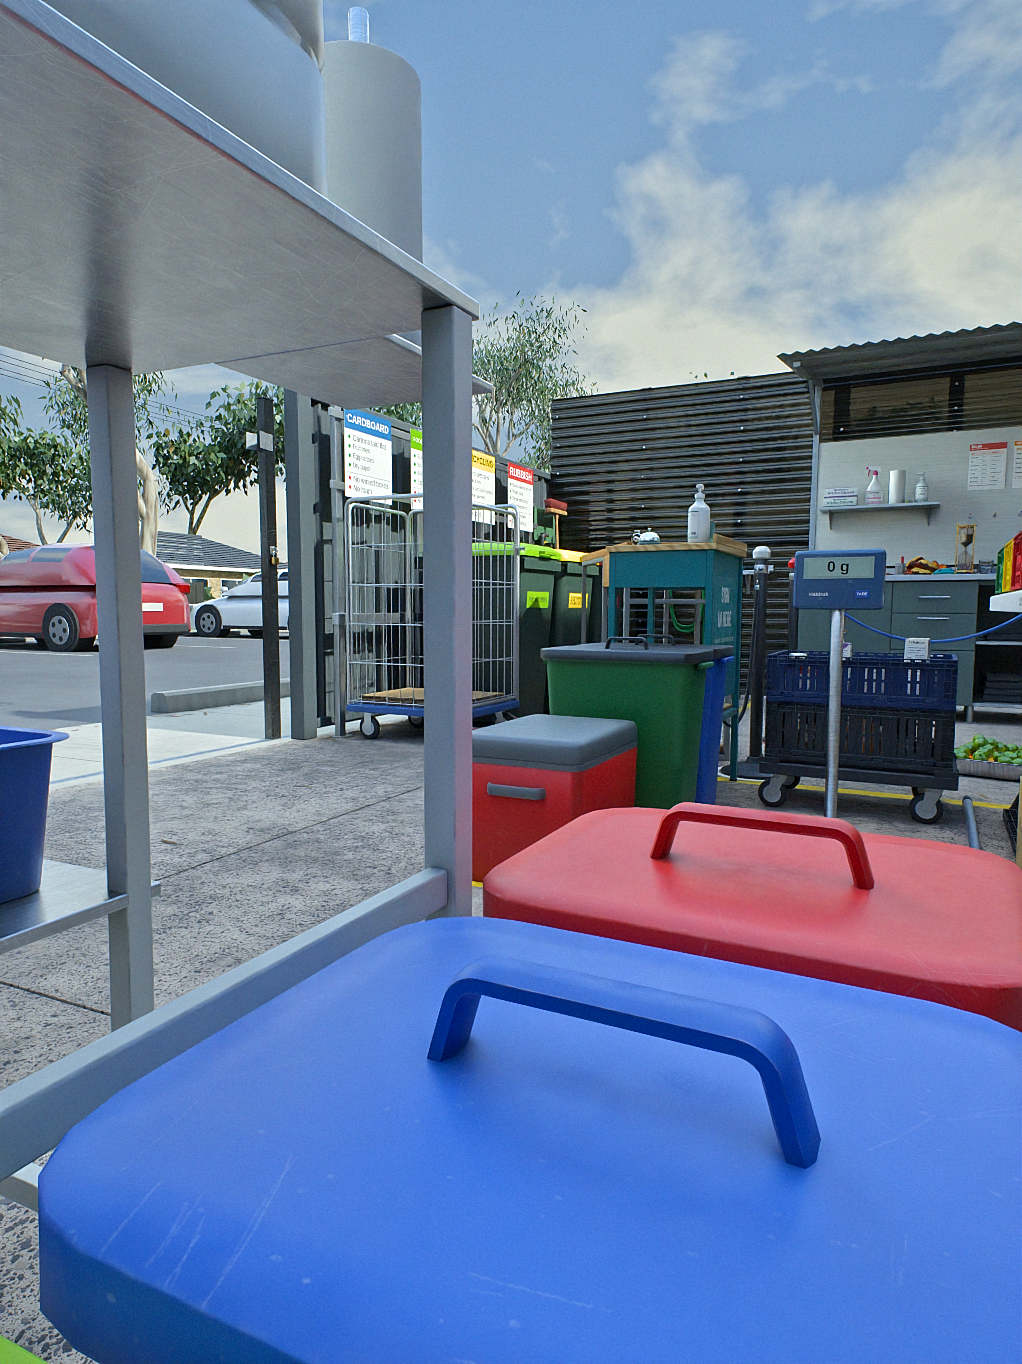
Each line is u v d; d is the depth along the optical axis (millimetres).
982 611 5605
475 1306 206
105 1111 284
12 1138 299
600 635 5848
